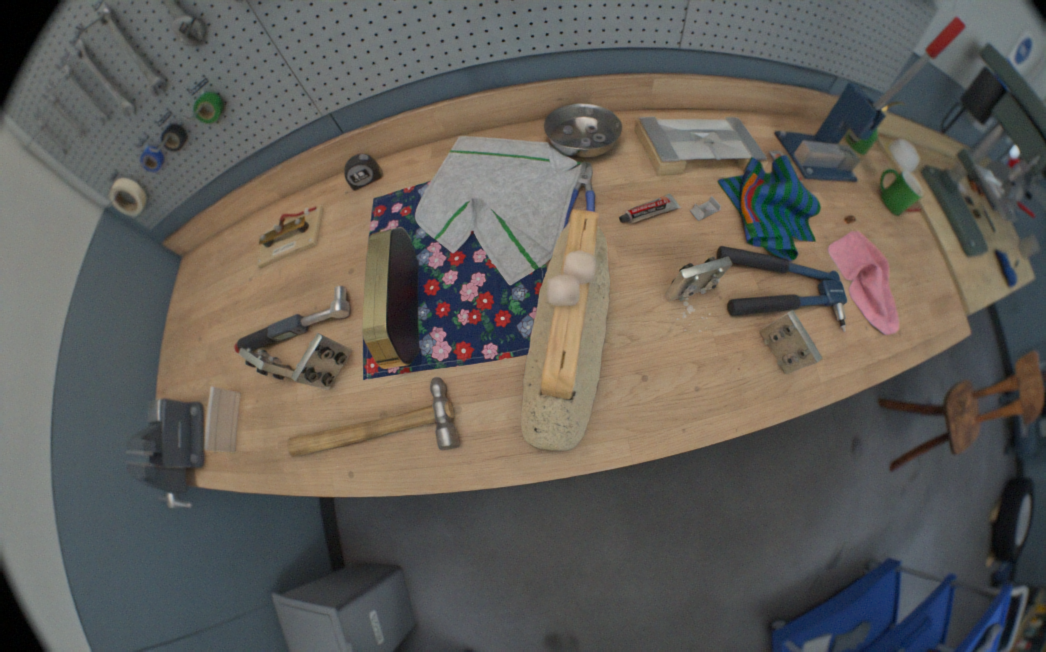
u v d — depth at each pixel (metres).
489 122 0.597
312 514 1.090
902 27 0.241
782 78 0.511
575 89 0.547
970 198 0.518
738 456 1.206
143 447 0.307
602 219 0.525
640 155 0.565
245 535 0.715
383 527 1.212
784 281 0.473
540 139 0.592
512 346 0.471
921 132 0.531
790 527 1.083
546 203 0.539
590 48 0.456
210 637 0.382
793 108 0.576
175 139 0.328
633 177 0.549
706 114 0.601
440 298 0.501
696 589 1.054
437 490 0.419
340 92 0.432
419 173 0.590
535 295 0.491
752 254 0.463
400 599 1.037
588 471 0.416
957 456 0.991
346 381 0.474
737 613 0.991
